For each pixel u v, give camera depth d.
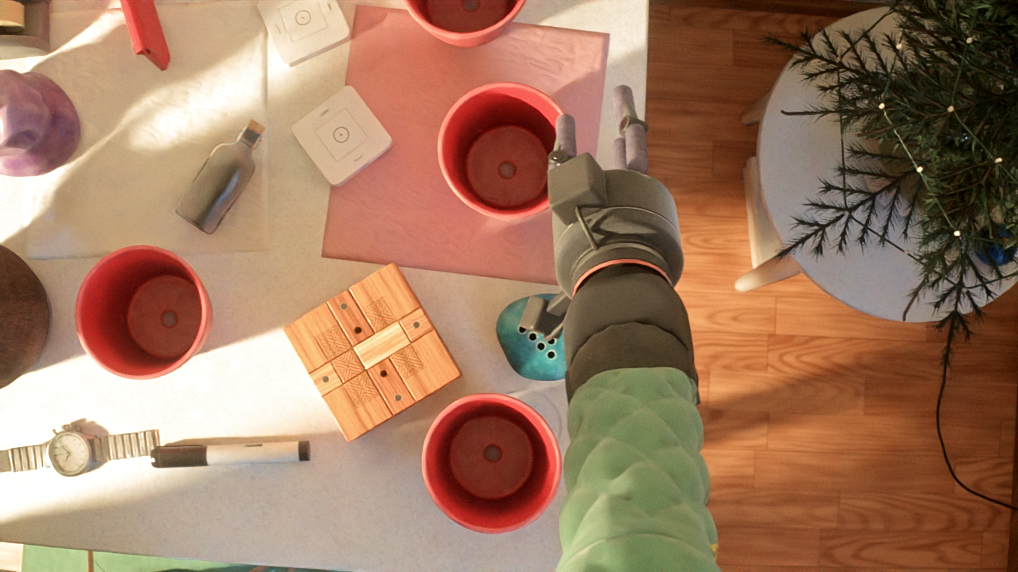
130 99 1.139
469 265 1.134
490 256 1.134
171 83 1.140
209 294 1.129
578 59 1.146
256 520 1.117
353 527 1.118
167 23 1.144
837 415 1.874
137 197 1.133
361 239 1.134
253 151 1.137
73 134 1.120
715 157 1.896
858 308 1.464
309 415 1.124
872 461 1.871
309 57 1.137
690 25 1.908
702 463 0.669
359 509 1.119
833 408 1.875
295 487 1.120
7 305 1.004
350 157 1.123
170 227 1.132
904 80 1.146
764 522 1.863
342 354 1.065
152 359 1.107
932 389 1.878
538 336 1.094
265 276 1.131
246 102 1.140
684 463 0.639
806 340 1.880
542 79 1.145
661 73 1.902
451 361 1.065
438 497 1.027
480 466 1.114
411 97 1.142
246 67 1.142
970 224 1.144
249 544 1.116
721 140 1.897
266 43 1.144
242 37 1.144
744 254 1.887
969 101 1.038
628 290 0.817
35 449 1.116
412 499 1.120
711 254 1.887
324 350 1.064
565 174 0.851
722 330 1.880
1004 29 1.110
